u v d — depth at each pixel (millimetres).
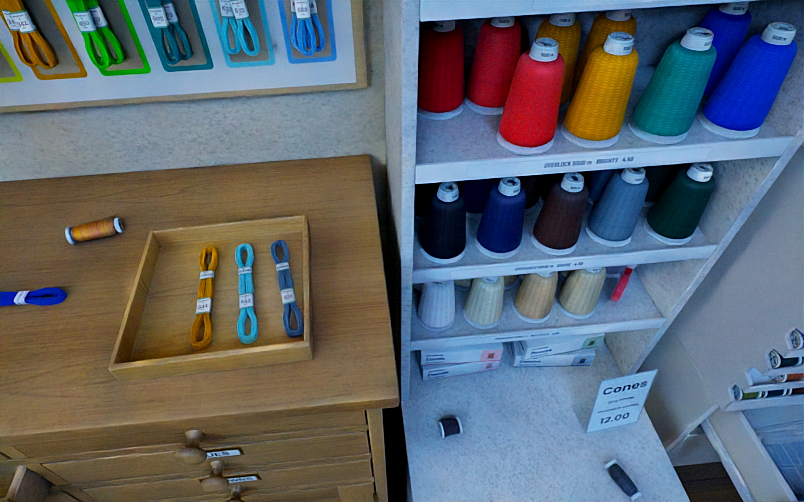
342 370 495
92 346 522
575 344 940
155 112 678
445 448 879
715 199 673
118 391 485
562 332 806
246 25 551
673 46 502
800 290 699
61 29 568
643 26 644
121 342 491
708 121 571
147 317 542
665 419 1053
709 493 1189
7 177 734
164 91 635
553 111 513
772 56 494
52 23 562
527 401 938
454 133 577
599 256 668
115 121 683
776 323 745
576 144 553
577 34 542
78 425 461
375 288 568
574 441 882
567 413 919
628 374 946
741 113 536
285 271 574
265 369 498
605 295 850
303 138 731
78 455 544
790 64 502
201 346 507
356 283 574
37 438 464
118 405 474
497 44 546
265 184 709
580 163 543
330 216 657
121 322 543
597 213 676
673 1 420
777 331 744
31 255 620
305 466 634
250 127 709
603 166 549
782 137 544
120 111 672
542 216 661
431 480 841
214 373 496
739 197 630
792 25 494
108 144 708
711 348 892
